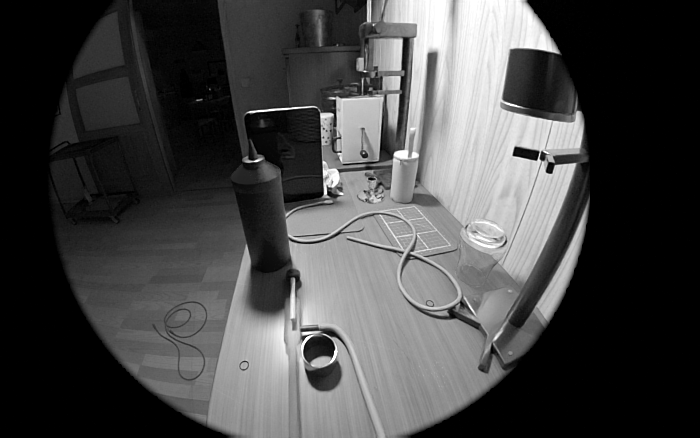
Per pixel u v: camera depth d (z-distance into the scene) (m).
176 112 5.902
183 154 3.844
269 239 0.396
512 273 0.382
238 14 1.896
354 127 0.809
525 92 0.144
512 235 0.383
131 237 1.874
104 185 2.388
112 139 2.022
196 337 1.117
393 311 0.345
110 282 1.418
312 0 1.901
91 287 1.355
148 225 2.032
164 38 5.732
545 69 0.128
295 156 0.587
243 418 0.222
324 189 0.680
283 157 0.582
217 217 2.122
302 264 0.443
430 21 0.574
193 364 0.989
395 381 0.256
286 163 0.590
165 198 2.485
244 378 0.266
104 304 1.248
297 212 0.597
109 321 1.144
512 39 0.337
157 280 1.459
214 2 4.126
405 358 0.281
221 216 2.134
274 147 0.567
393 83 0.871
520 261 0.364
